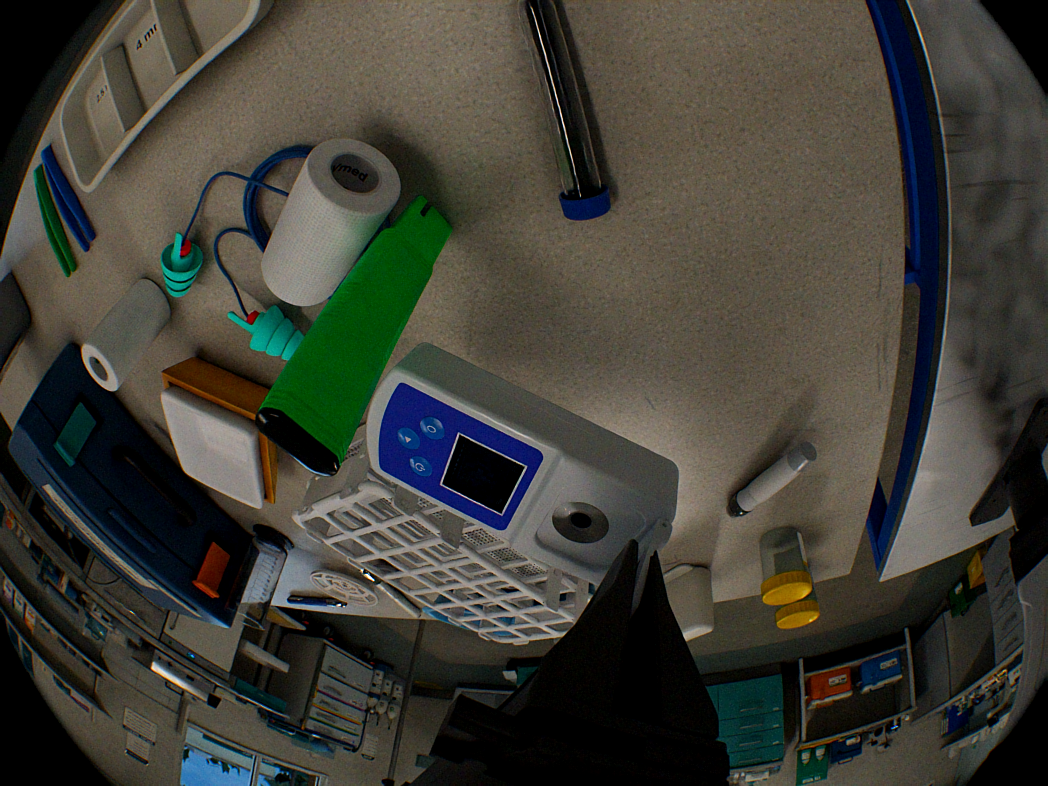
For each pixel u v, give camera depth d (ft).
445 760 0.295
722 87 0.585
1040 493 0.879
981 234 0.658
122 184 0.731
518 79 0.618
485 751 0.296
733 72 0.566
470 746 0.301
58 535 5.664
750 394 0.968
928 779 5.646
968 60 0.416
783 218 0.709
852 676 10.047
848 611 7.950
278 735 9.406
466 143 0.693
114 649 6.051
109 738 4.276
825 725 9.364
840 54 0.499
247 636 9.966
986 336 0.811
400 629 10.159
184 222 0.806
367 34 0.571
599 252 0.800
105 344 0.761
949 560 6.600
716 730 0.352
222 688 7.453
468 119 0.666
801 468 0.975
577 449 0.639
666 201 0.724
